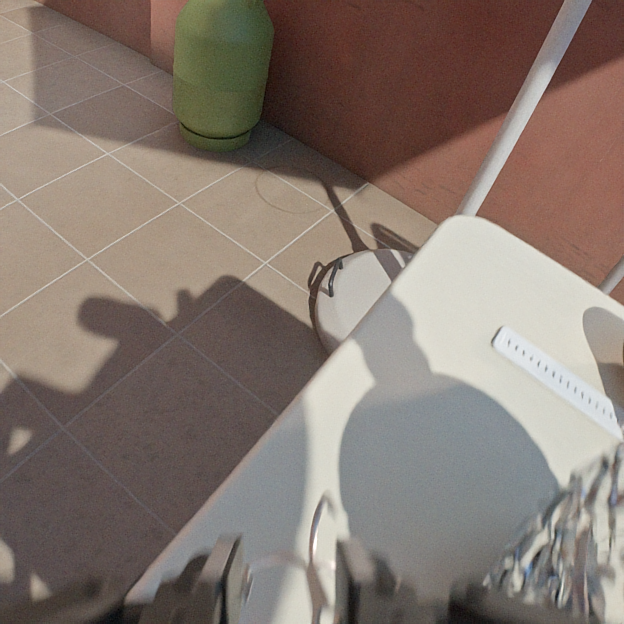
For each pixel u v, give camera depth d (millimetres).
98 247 1270
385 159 1592
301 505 232
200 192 1481
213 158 1598
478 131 1350
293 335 1223
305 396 270
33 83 1698
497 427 281
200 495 939
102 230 1309
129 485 921
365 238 1500
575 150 1213
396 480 249
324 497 153
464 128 1370
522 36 1128
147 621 71
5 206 1294
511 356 314
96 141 1543
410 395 284
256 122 1611
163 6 1707
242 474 236
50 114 1593
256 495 231
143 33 1890
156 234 1339
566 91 1141
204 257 1322
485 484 257
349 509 235
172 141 1615
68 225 1296
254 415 1070
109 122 1621
